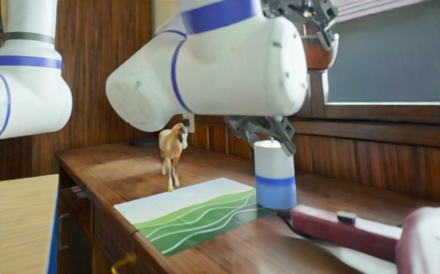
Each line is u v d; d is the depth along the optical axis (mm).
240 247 358
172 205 509
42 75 649
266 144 509
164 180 672
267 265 318
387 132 554
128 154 1013
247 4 250
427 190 511
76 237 916
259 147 505
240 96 254
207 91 275
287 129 465
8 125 584
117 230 462
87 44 1297
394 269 305
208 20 251
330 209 467
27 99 614
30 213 478
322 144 686
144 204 518
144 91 311
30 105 618
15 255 348
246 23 252
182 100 304
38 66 642
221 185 617
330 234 332
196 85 281
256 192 513
